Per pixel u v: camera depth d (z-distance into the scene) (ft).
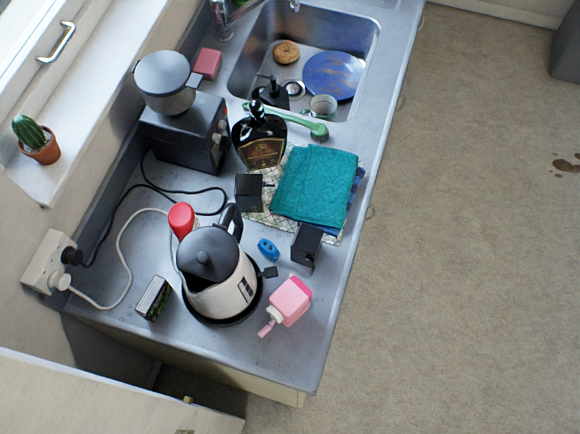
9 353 1.091
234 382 4.925
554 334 6.347
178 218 3.260
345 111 4.880
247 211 3.789
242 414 5.945
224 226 3.003
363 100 4.281
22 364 1.065
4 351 1.086
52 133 2.970
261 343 3.410
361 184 3.934
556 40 8.166
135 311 3.265
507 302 6.525
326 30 4.976
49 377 1.192
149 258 3.670
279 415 5.941
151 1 3.688
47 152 2.946
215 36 4.557
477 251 6.827
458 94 7.963
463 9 8.756
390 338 6.327
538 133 7.649
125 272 3.624
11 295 2.978
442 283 6.634
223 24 4.371
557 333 6.352
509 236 6.922
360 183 3.937
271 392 4.508
